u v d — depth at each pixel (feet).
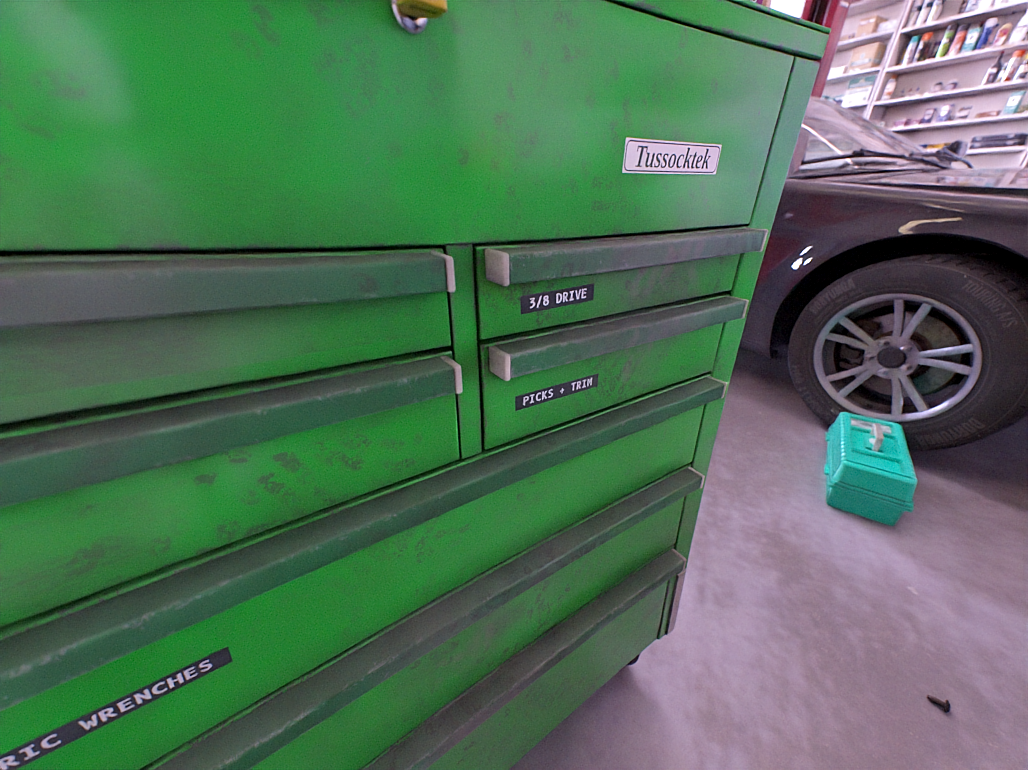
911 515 4.559
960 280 4.651
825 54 11.965
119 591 0.877
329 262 0.791
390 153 0.852
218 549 0.961
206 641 1.009
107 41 0.628
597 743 2.646
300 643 1.155
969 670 3.185
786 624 3.379
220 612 0.910
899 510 4.286
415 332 1.012
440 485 1.165
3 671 0.758
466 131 0.919
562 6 0.949
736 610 3.455
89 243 0.680
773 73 1.408
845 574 3.836
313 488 1.012
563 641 1.870
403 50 0.810
